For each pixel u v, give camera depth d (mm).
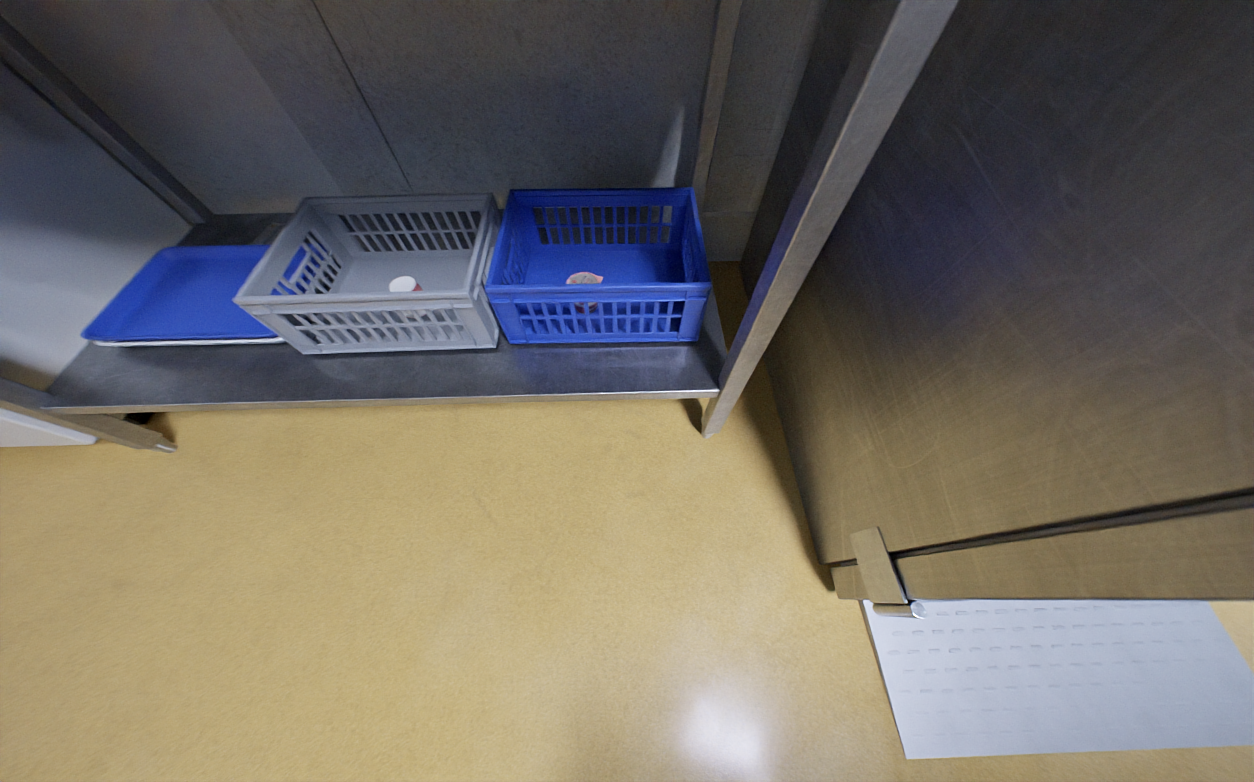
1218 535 260
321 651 714
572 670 699
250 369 755
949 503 468
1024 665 693
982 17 411
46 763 634
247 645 719
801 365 844
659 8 750
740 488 876
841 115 315
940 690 677
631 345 786
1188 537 273
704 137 853
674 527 831
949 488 468
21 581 777
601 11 751
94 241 863
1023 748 641
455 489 876
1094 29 316
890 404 567
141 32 759
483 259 727
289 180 1029
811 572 784
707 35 788
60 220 811
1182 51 267
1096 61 315
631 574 782
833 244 706
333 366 759
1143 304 290
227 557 800
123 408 719
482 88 858
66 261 819
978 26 416
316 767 631
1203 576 267
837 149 328
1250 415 242
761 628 733
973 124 424
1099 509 320
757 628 733
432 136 943
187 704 674
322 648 717
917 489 519
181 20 745
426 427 959
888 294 565
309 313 669
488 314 753
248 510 851
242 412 982
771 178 981
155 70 812
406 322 702
